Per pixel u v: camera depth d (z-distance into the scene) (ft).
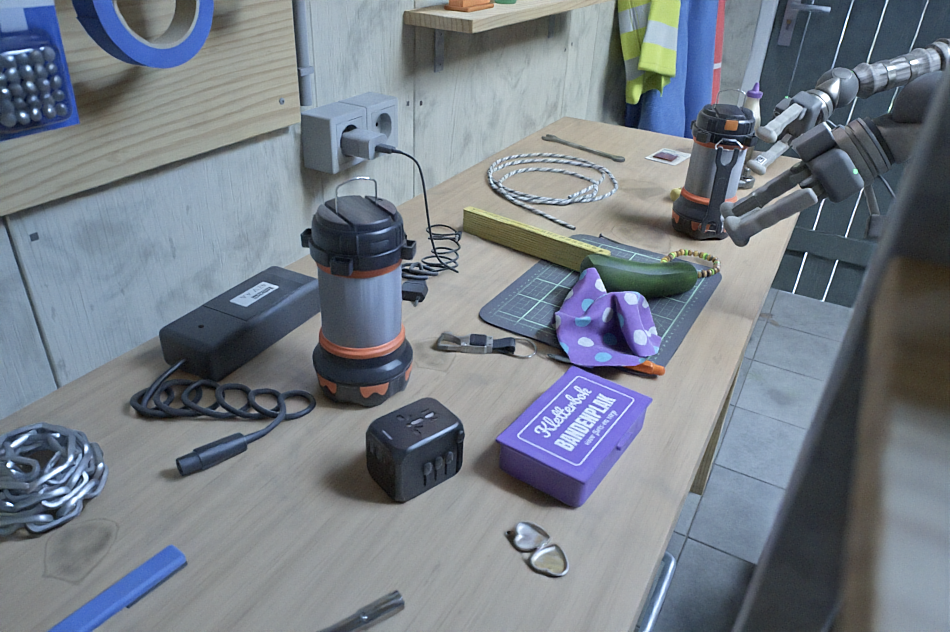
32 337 2.028
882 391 0.408
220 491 1.805
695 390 2.291
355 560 1.637
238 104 2.377
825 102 4.053
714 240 3.363
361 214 1.906
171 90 2.130
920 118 2.213
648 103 6.266
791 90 8.098
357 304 1.958
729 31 8.002
